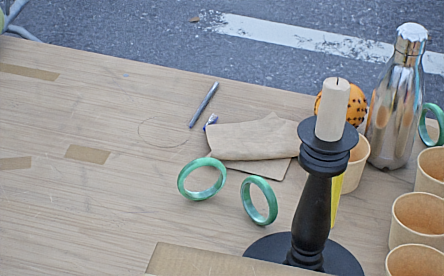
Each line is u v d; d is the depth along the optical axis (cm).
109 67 169.6
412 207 141.4
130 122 157.8
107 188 144.7
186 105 162.8
